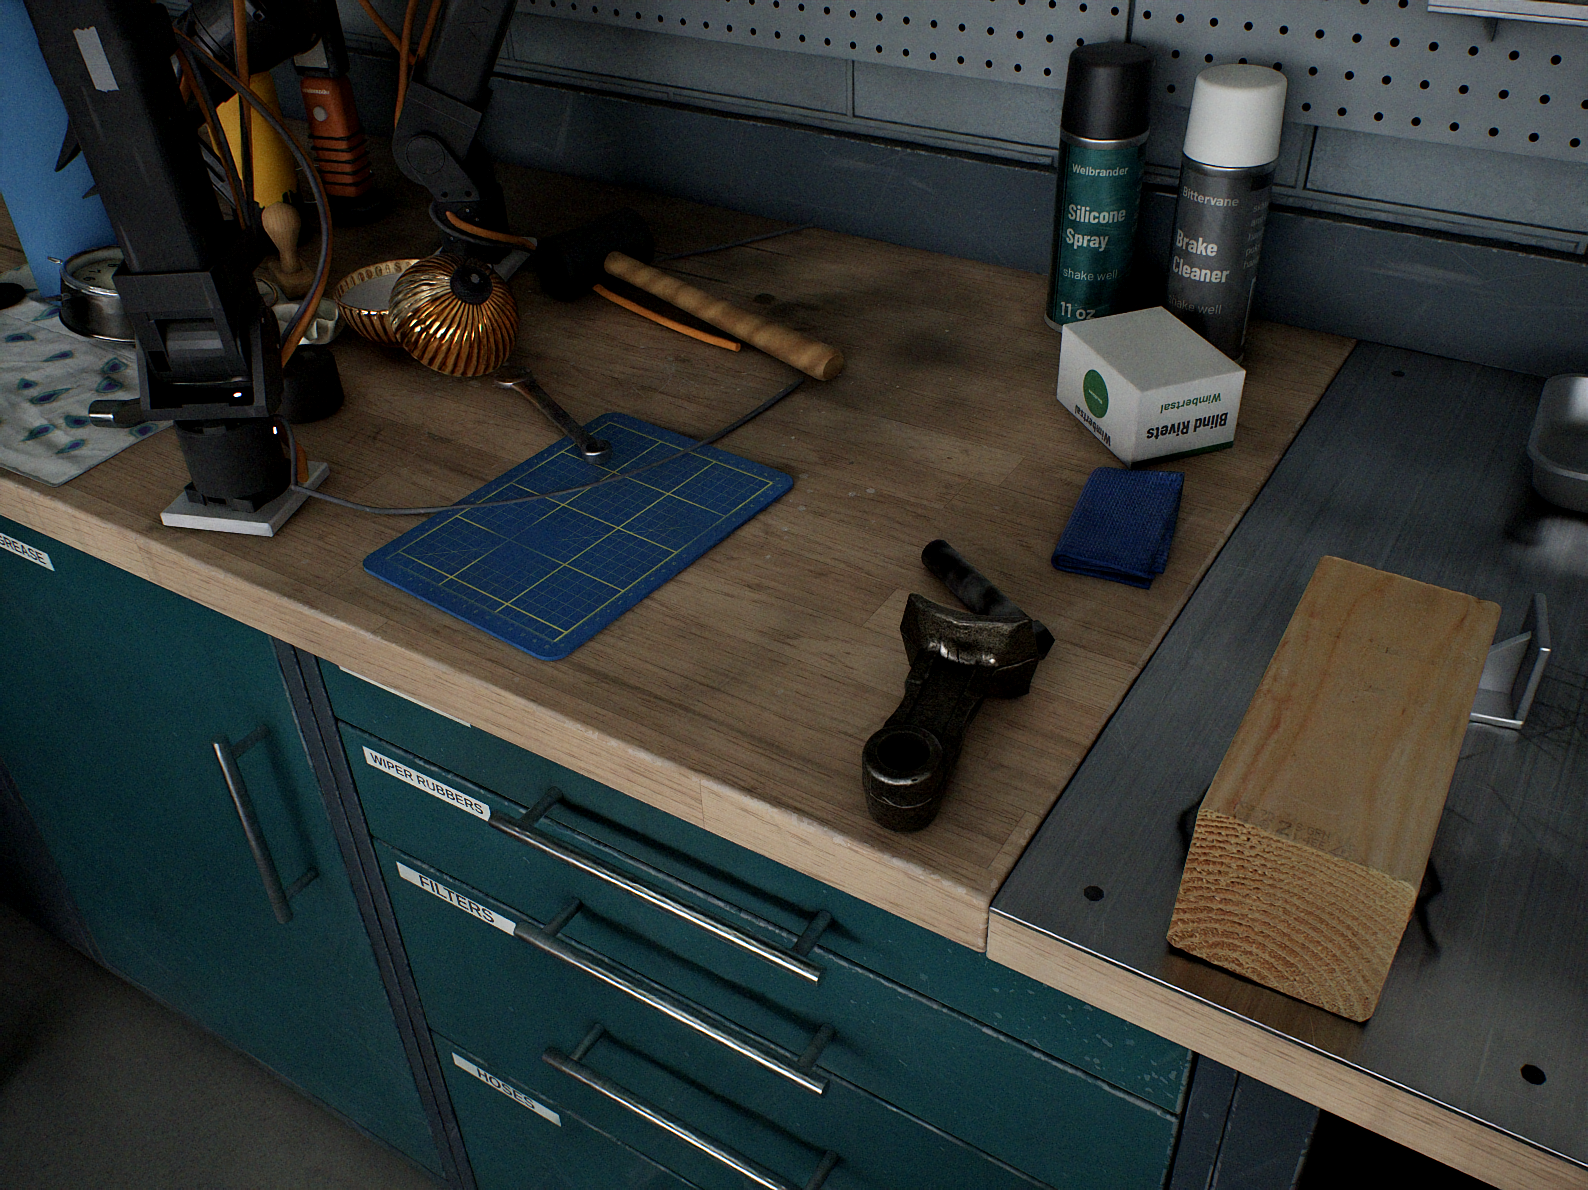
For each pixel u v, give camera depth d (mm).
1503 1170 571
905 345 1121
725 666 804
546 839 854
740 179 1338
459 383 1095
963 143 1215
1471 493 921
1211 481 944
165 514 937
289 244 1216
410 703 936
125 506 966
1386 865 551
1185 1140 737
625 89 1380
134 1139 1587
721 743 752
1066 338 1005
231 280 874
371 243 1329
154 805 1294
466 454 1007
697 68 1322
